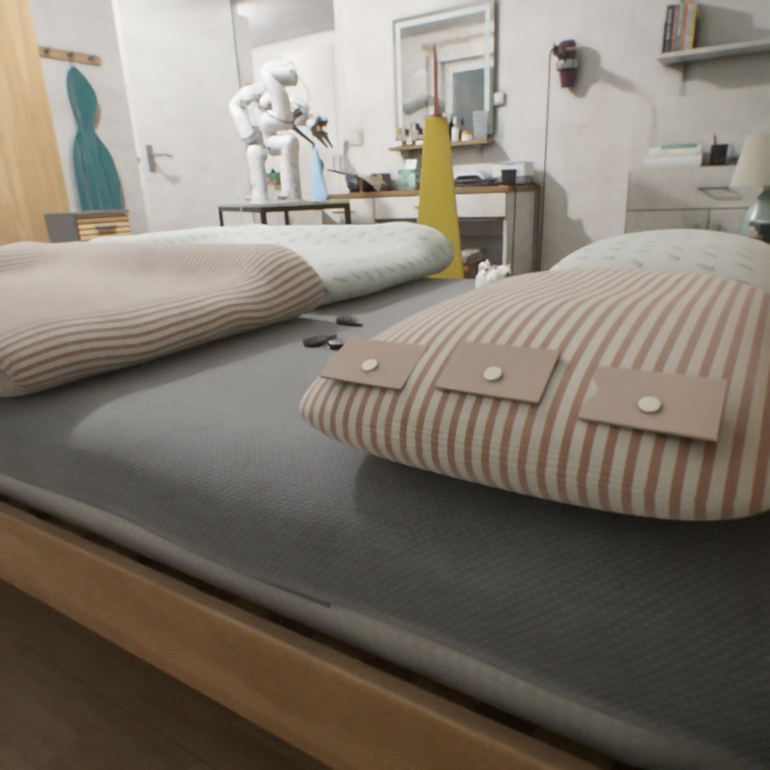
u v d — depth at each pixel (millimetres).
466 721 493
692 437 392
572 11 2831
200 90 3739
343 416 532
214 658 664
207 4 3701
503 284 779
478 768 491
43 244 1674
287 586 594
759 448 399
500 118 3148
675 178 2465
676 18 2518
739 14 2510
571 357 479
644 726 428
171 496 659
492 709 904
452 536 501
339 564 543
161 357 1072
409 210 3065
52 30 3974
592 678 433
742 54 2532
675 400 416
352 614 566
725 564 430
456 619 488
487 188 2814
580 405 438
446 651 514
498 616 464
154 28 3418
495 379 477
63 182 3584
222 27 3820
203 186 3855
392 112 3460
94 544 774
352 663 559
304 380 901
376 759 560
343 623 581
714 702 389
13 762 852
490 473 467
